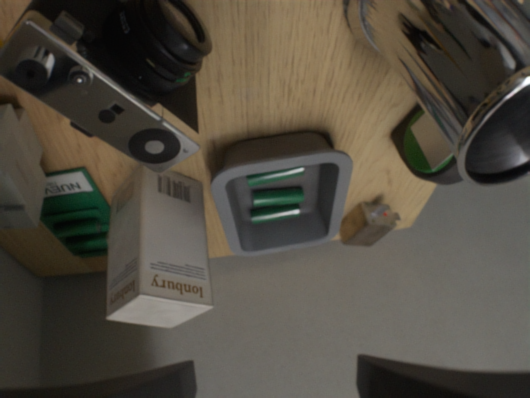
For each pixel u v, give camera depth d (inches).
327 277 18.57
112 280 10.74
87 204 12.85
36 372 15.47
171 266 10.29
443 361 15.79
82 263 16.96
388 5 6.54
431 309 17.33
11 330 14.32
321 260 19.11
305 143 11.05
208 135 11.19
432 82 5.77
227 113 10.56
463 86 5.06
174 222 11.20
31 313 16.53
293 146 11.01
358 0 7.49
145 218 10.51
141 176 11.31
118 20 5.86
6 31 6.92
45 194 11.91
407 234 19.77
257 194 13.42
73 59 5.29
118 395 2.23
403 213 17.47
